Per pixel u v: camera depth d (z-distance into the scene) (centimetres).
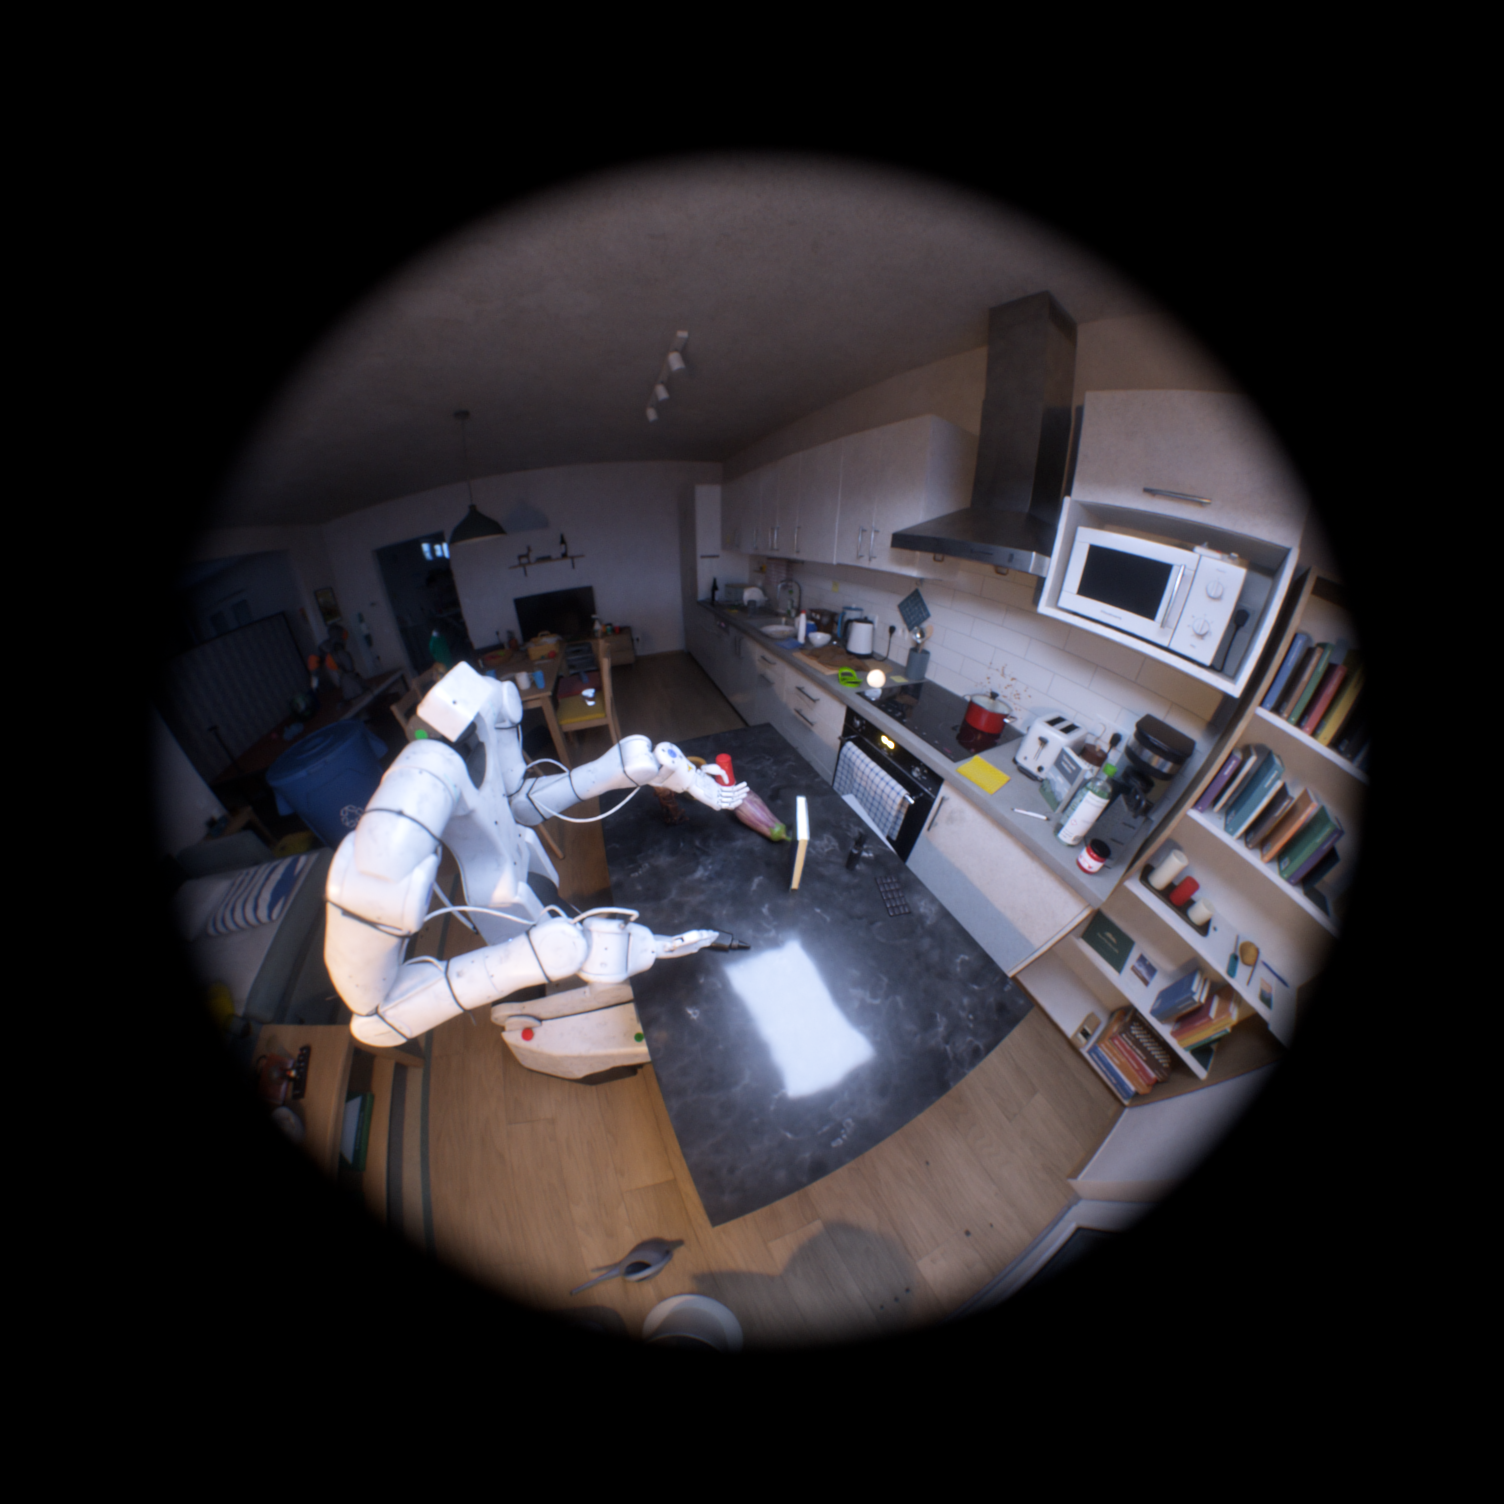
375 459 123.1
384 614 274.2
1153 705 75.4
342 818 121.6
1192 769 65.6
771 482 209.5
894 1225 48.0
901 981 64.4
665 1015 58.4
